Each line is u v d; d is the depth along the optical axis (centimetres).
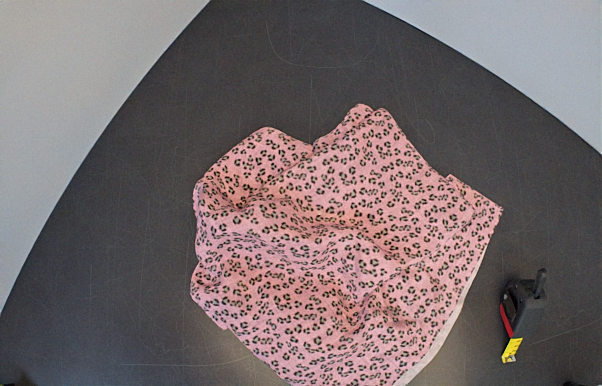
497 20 48.8
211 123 57.8
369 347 48.6
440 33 58.9
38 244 54.1
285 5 62.5
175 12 57.1
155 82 59.7
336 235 49.4
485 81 58.8
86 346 50.5
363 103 58.0
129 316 51.6
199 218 49.3
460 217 51.8
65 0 36.7
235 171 55.3
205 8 62.8
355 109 57.1
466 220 51.7
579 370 47.7
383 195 54.4
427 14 56.8
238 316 48.0
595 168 55.2
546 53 47.6
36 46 36.7
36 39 36.1
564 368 48.1
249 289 49.8
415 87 58.6
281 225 48.2
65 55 42.0
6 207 44.7
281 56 60.1
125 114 58.5
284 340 48.2
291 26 61.4
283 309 48.4
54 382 49.0
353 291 50.5
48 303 51.9
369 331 47.8
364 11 62.0
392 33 60.9
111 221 54.7
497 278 51.9
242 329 48.5
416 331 49.8
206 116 58.0
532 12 43.2
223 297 48.0
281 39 60.8
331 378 48.9
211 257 49.6
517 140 56.5
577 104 51.2
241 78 59.3
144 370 49.8
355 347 47.4
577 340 49.0
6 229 46.4
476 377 48.7
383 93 58.4
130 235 54.2
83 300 52.1
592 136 54.2
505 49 52.7
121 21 47.8
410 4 57.0
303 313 48.3
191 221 54.6
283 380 49.5
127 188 55.8
